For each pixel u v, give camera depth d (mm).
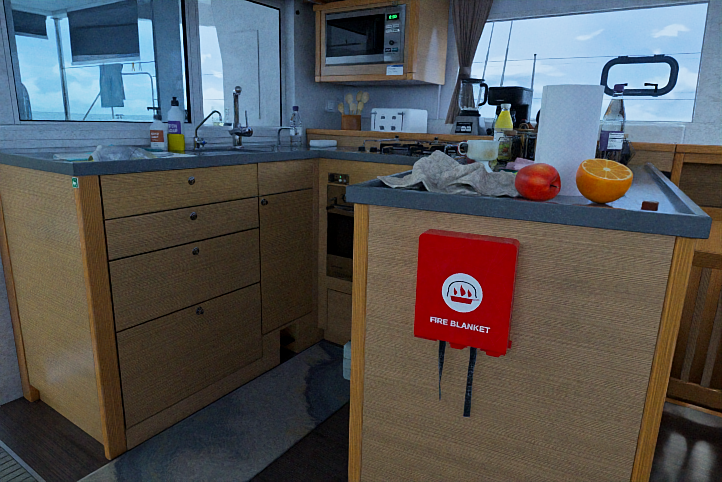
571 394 883
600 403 865
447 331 907
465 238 857
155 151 1897
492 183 1012
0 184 1577
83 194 1299
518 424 937
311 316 2251
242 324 1880
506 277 840
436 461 1031
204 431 1635
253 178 1810
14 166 1491
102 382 1429
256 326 1948
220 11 3106
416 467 1056
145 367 1544
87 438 1593
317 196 2150
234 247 1783
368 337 1037
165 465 1471
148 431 1594
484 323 874
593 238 813
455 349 959
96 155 1418
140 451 1529
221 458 1508
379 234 975
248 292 1880
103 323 1403
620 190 885
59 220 1387
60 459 1493
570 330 860
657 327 801
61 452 1523
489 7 2520
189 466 1469
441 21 2624
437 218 918
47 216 1426
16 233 1577
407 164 1863
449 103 2821
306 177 2067
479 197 865
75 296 1419
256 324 1946
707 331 2719
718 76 2108
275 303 2024
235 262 1799
